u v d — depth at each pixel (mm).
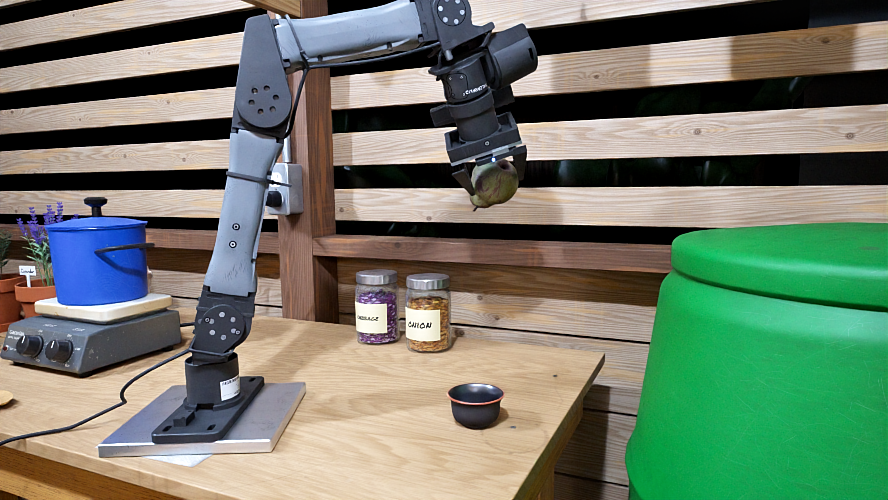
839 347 451
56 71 1623
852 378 445
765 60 923
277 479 582
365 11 700
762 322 496
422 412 746
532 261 1031
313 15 1197
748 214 959
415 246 1124
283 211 1180
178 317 1037
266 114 662
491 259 1062
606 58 1021
